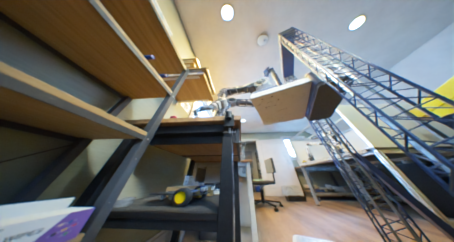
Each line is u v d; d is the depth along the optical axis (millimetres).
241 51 1419
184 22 1153
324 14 1098
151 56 411
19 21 258
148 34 478
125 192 495
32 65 286
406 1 1018
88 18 253
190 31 1224
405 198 477
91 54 327
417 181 1459
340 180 2816
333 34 1252
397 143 276
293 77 1269
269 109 762
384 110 1272
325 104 640
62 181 323
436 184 1318
